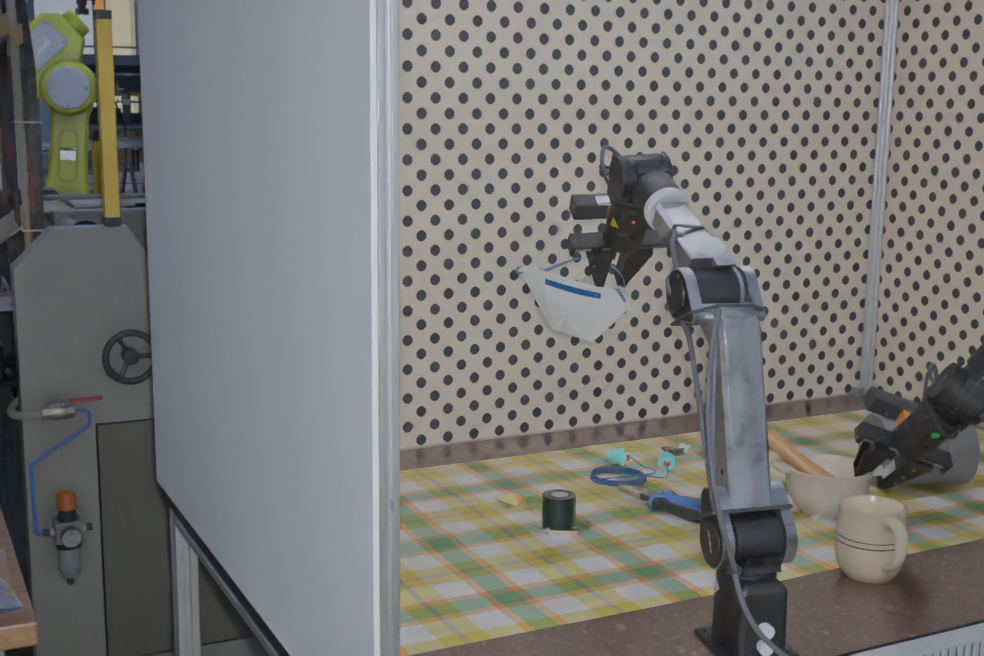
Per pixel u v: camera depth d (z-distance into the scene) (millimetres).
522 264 2209
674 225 1489
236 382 1488
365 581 1127
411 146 2077
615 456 2071
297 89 1200
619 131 2252
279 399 1331
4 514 3298
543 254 2225
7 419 2992
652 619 1472
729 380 1379
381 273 1061
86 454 2526
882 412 1799
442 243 2133
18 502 2879
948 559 1677
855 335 2591
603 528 1778
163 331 1849
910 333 2505
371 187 1044
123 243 2488
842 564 1600
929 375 1722
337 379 1157
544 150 2190
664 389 2395
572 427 2315
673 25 2265
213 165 1512
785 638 1369
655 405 2392
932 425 1709
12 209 3194
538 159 2188
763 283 2459
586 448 2186
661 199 1550
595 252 1736
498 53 2119
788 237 2468
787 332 2508
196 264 1629
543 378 2269
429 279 2133
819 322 2541
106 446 2543
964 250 2366
